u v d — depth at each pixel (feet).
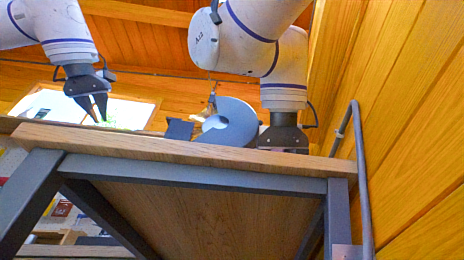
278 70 1.801
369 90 1.842
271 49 1.673
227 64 1.536
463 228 0.804
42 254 3.527
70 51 2.291
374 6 1.966
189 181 1.532
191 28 1.537
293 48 1.824
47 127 1.418
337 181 1.746
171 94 7.996
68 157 1.444
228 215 2.191
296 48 1.845
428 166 1.030
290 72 1.837
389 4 1.665
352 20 2.313
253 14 1.351
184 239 2.606
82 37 2.356
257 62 1.646
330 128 3.020
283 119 1.917
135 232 2.375
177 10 7.069
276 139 1.972
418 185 1.083
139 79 8.021
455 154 0.884
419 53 1.211
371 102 1.771
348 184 1.853
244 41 1.461
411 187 1.135
